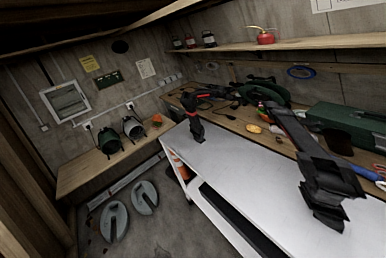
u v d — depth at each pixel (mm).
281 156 678
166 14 604
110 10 901
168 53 1723
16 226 675
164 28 1706
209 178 669
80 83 1321
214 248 860
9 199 786
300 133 438
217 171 689
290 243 434
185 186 1069
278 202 528
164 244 931
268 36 849
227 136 868
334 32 720
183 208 1086
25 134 1177
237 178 638
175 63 1762
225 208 851
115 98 1451
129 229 1051
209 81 1588
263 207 526
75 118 1299
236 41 1143
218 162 730
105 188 1400
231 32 1144
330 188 345
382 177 513
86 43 1348
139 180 1387
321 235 433
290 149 703
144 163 1500
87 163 1183
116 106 1435
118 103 1463
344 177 334
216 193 935
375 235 409
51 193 1167
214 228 941
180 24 1560
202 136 856
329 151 650
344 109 704
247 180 621
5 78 1105
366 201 475
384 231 412
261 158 693
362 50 676
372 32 626
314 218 469
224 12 1118
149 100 1608
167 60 1715
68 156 1271
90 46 1362
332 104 753
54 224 963
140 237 993
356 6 636
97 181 1367
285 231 459
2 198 752
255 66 1092
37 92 1186
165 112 1691
